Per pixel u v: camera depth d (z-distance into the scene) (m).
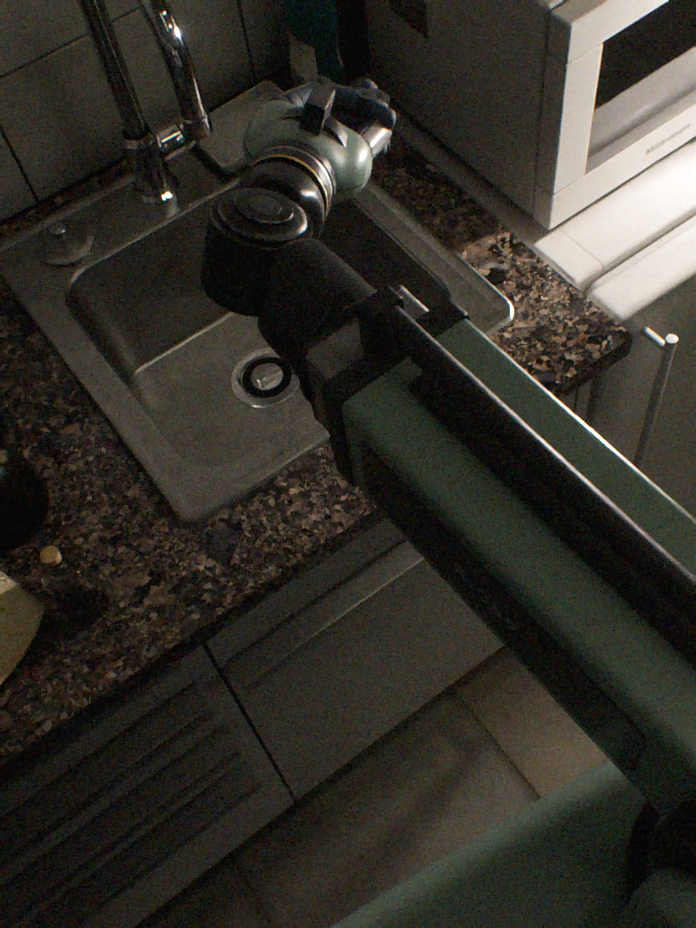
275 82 1.263
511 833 0.568
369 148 0.717
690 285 1.117
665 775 0.436
